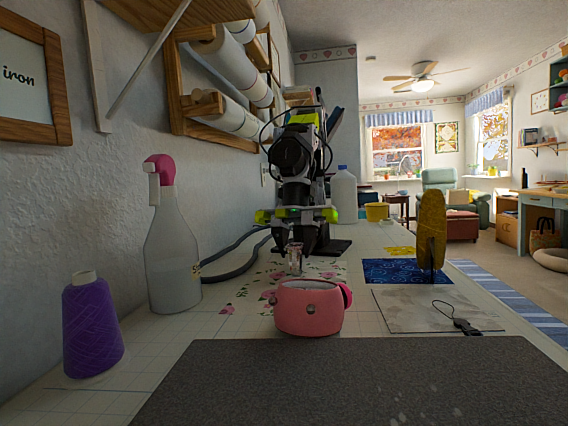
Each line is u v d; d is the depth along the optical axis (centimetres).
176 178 60.3
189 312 41.5
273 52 172.9
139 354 32.0
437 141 543.7
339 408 21.5
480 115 475.0
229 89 95.9
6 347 28.0
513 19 259.6
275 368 26.4
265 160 143.4
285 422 20.6
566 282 242.6
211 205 76.9
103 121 40.5
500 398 21.4
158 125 54.9
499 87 403.8
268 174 148.6
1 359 27.5
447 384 23.1
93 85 39.3
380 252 65.2
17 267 29.3
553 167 329.0
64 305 27.5
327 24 247.3
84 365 27.5
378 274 51.6
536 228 310.2
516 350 26.7
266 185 142.7
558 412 19.9
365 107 554.5
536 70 347.8
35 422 23.5
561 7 244.1
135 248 46.8
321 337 33.1
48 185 33.0
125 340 35.1
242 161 105.9
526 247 325.0
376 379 24.2
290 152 50.0
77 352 27.4
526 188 328.3
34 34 30.3
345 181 100.6
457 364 25.4
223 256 70.4
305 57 295.0
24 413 24.6
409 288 43.7
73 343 27.4
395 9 230.7
